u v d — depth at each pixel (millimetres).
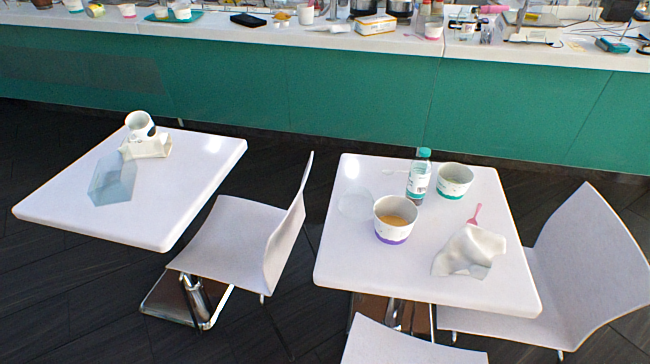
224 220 1479
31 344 1525
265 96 2525
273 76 2406
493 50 1878
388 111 2377
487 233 948
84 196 1142
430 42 1947
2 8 2575
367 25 1996
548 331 1114
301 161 2551
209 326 1570
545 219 2088
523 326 1118
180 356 1483
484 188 1163
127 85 2753
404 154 2597
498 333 1088
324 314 1627
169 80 2628
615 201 2206
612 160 2237
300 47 2227
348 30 2094
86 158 1306
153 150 1277
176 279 1746
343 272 909
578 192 1173
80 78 2817
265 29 2147
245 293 1714
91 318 1617
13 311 1647
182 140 1398
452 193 1099
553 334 1108
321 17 2346
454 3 3963
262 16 2372
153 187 1176
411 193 1062
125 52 2557
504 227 1028
